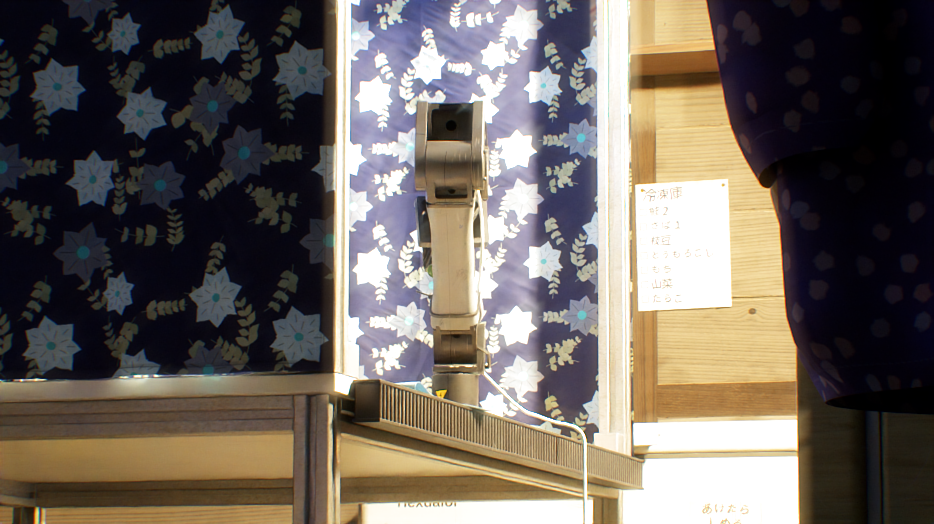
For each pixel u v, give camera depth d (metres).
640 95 5.290
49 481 4.033
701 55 5.100
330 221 2.617
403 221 4.028
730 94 1.386
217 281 2.636
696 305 5.199
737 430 4.536
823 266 1.363
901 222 1.392
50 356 2.682
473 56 4.020
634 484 3.735
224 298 2.629
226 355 2.620
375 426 2.692
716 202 5.217
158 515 5.445
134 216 2.664
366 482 3.916
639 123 5.282
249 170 2.633
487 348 3.945
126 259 2.663
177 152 2.667
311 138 2.631
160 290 2.645
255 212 2.625
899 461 1.927
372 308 4.012
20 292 2.694
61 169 2.709
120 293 2.663
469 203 3.264
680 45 5.071
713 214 5.215
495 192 3.978
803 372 1.956
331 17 2.647
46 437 2.696
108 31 2.715
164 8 2.691
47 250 2.697
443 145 3.252
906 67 1.400
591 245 3.940
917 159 1.394
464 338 3.375
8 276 2.700
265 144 2.632
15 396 2.699
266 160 2.630
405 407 2.725
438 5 4.049
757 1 1.362
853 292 1.368
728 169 5.226
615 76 3.900
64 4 2.734
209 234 2.648
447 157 3.241
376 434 2.751
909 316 1.376
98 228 2.693
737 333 5.175
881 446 1.956
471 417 2.954
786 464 4.509
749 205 5.204
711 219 5.215
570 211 3.958
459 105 3.302
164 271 2.648
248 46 2.651
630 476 3.713
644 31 5.306
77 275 2.694
